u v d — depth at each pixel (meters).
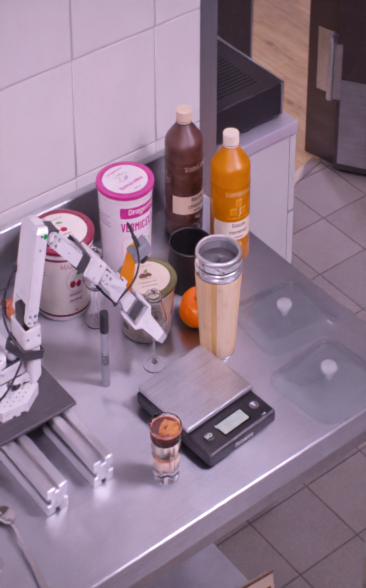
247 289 2.834
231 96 3.278
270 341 2.713
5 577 2.272
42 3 2.695
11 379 2.485
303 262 4.624
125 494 2.410
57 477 2.375
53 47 2.746
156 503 2.394
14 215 2.825
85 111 2.851
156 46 2.912
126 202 2.778
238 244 2.617
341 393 2.601
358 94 4.870
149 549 2.317
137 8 2.846
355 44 4.801
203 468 2.456
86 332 2.733
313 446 2.503
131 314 2.563
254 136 3.306
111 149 2.929
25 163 2.799
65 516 2.372
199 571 3.283
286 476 2.483
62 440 2.482
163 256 2.917
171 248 2.792
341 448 2.613
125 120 2.926
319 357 2.677
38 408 2.493
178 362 2.605
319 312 2.779
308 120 5.067
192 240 2.856
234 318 2.641
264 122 3.352
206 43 2.995
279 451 2.488
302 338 2.719
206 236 2.833
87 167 2.904
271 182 3.379
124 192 2.784
